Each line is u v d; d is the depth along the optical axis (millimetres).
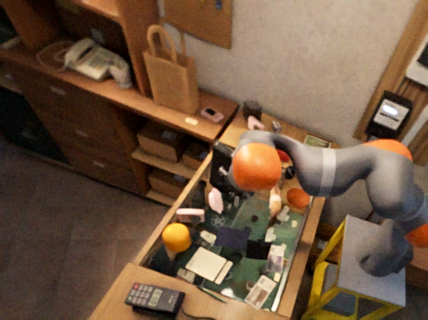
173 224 988
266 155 657
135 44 1208
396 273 1391
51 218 1875
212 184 1186
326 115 1484
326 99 1411
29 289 1640
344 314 1808
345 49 1203
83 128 1594
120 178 1931
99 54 1391
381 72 1241
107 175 1944
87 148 1688
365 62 1224
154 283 949
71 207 1948
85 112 1481
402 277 1397
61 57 1386
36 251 1751
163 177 1969
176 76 1255
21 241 1757
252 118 1408
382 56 1188
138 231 1988
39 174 2006
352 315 1854
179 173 1742
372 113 1374
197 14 1226
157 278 959
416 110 1321
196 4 1194
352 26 1129
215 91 1542
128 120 1586
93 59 1371
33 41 1343
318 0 1088
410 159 727
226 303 978
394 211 731
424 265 1930
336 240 1688
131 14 1130
